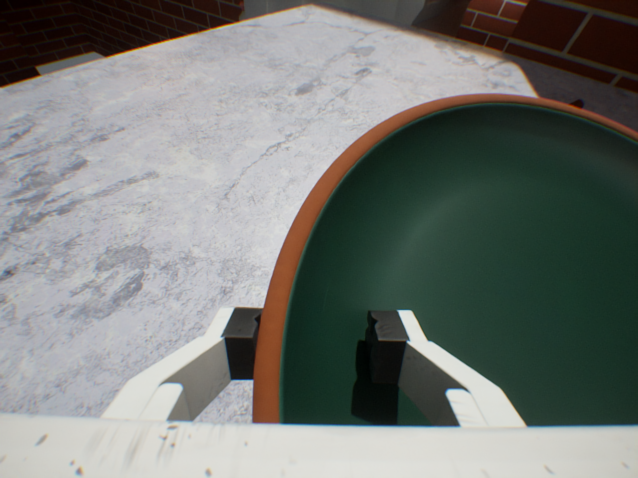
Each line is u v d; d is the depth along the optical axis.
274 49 0.437
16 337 0.143
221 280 0.175
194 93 0.324
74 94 0.301
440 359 0.071
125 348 0.145
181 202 0.213
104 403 0.129
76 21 2.279
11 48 1.919
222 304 0.165
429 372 0.072
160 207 0.208
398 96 0.368
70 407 0.126
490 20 1.460
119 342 0.146
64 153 0.238
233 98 0.324
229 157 0.253
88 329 0.149
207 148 0.259
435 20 0.826
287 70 0.389
